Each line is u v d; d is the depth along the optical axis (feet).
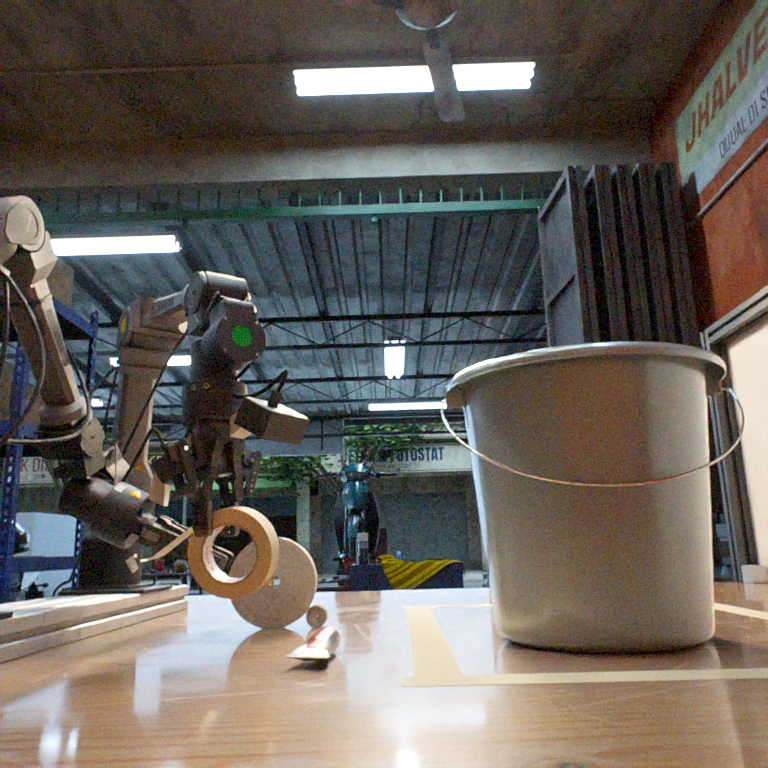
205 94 12.129
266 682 1.692
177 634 2.737
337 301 19.644
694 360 2.159
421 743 1.133
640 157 13.131
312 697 1.507
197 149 13.302
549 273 12.730
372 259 17.167
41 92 11.958
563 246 11.920
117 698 1.553
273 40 10.889
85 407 2.812
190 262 16.687
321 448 31.146
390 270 17.795
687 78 11.532
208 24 10.521
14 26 10.454
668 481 2.023
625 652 1.963
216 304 2.665
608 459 2.011
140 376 3.541
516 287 19.159
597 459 2.016
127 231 15.512
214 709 1.418
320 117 12.866
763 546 4.859
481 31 10.820
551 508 2.051
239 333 2.470
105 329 19.936
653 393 2.049
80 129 13.027
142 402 3.548
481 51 11.260
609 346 1.998
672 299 11.253
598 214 11.205
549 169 13.101
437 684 1.604
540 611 2.050
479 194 14.417
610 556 1.976
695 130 11.279
